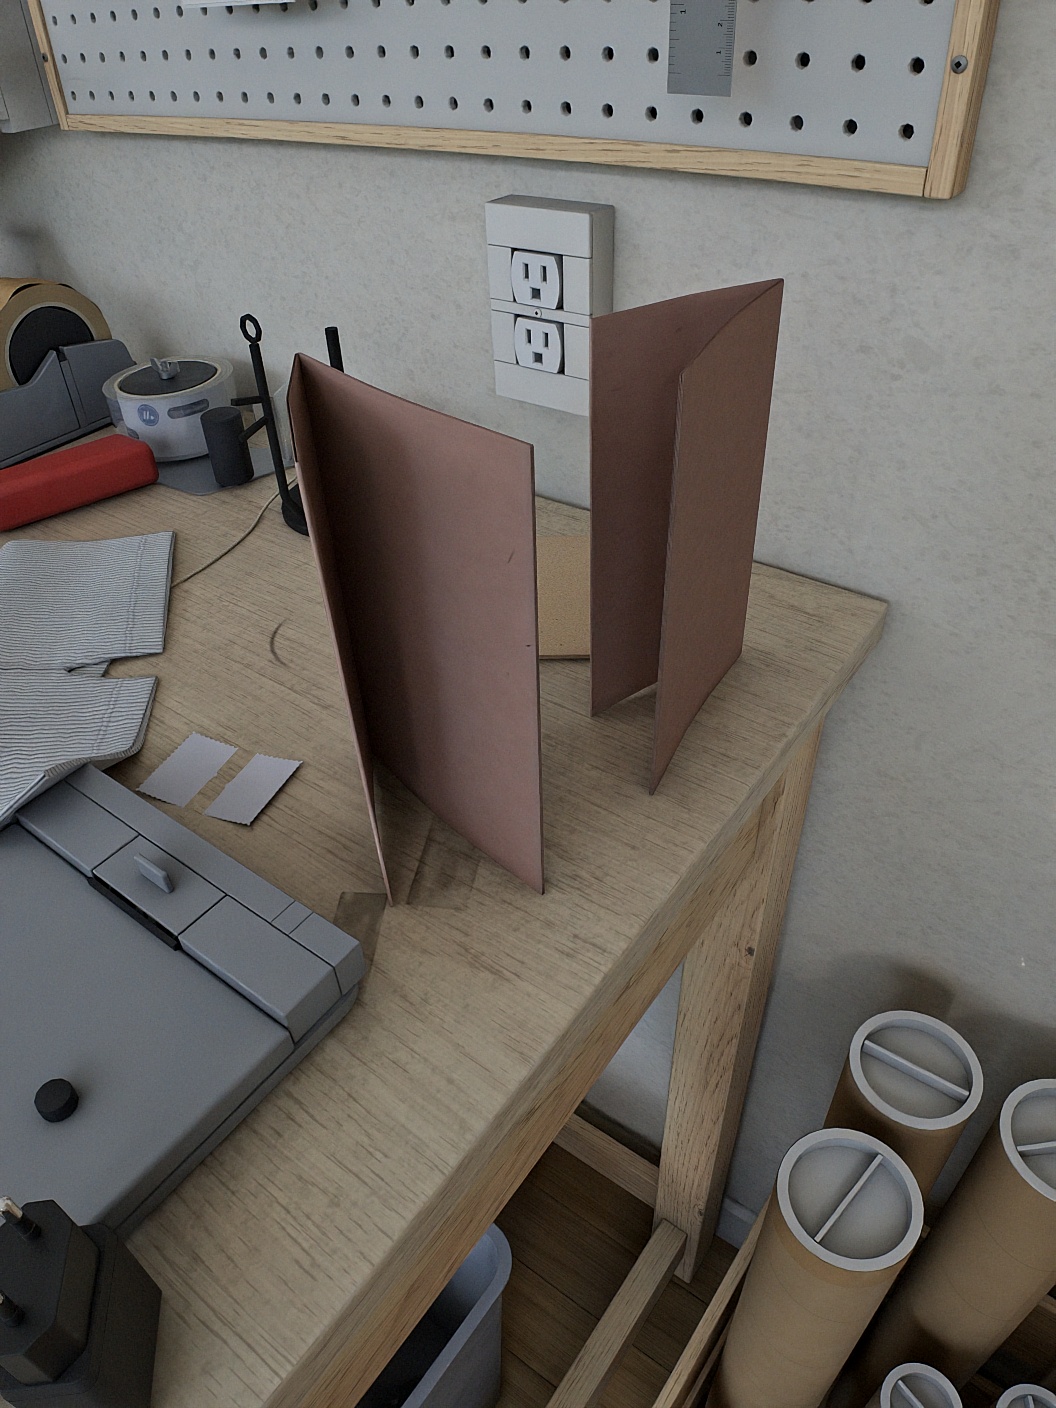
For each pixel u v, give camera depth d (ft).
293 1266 0.908
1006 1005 2.163
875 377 1.596
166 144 2.309
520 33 1.558
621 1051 3.366
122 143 2.403
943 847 2.036
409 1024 1.117
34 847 1.253
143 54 2.100
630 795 1.400
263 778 1.453
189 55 2.025
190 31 1.973
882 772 2.030
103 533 2.101
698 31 1.249
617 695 1.551
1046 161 1.284
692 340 1.262
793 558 1.883
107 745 1.512
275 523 2.100
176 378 2.360
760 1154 3.178
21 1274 0.698
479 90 1.659
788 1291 1.811
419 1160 0.989
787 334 1.648
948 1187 2.657
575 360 1.839
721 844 1.380
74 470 2.128
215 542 2.045
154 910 1.139
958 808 1.959
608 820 1.363
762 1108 3.016
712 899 1.868
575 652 1.657
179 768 1.476
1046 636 1.653
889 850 2.132
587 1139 3.544
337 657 1.002
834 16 1.278
